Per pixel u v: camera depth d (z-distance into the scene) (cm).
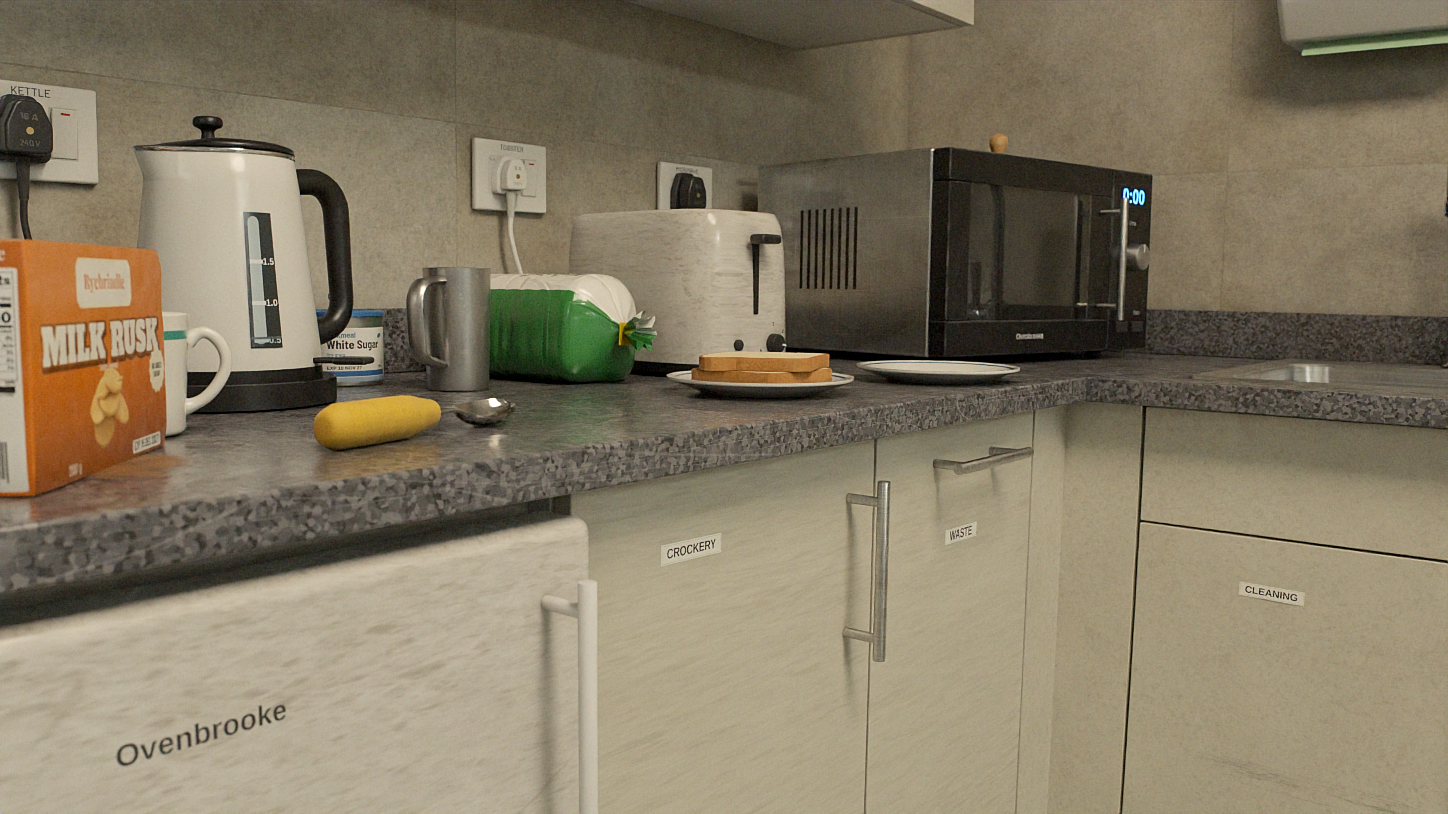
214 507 55.6
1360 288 174.3
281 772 60.3
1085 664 146.5
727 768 96.0
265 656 59.1
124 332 65.7
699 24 173.2
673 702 89.9
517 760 73.3
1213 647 136.1
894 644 116.1
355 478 61.8
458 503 67.1
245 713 58.4
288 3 121.9
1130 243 176.8
